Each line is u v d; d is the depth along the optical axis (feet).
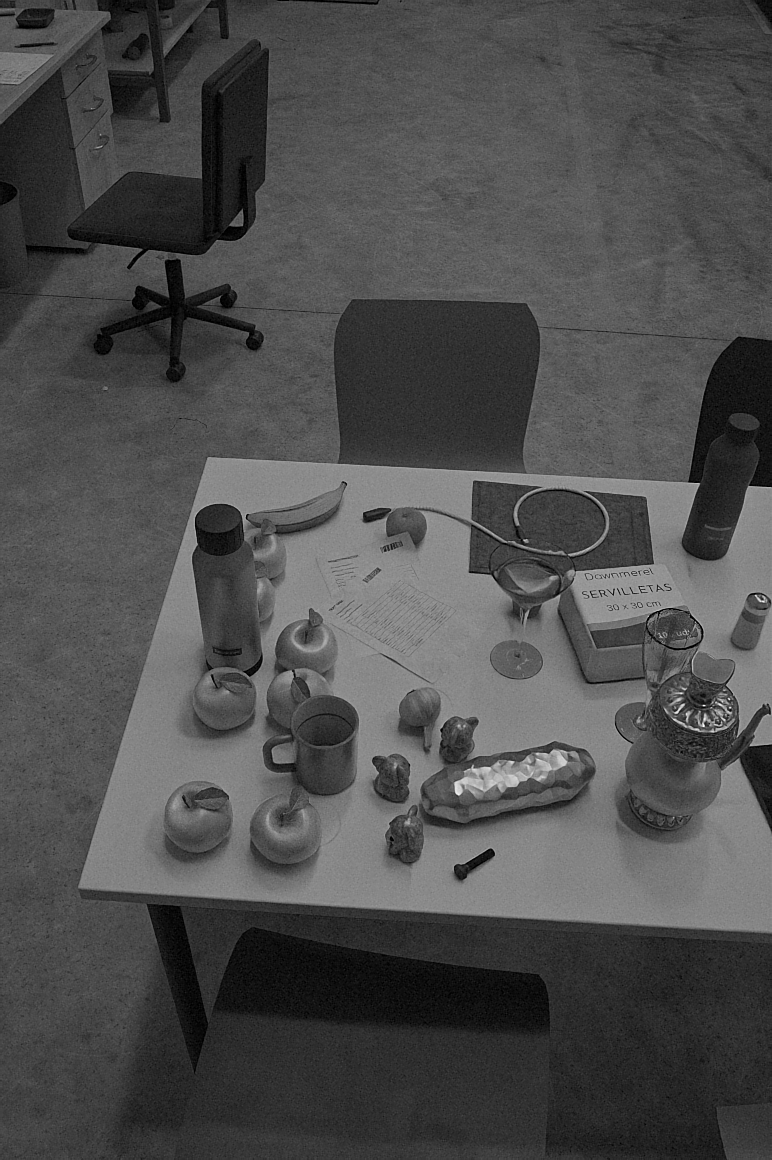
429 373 6.741
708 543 4.941
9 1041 5.615
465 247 12.909
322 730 4.063
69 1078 5.480
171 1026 5.700
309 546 5.035
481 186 14.335
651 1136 5.325
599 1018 5.782
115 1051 5.591
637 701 4.352
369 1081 4.125
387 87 17.357
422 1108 4.053
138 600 8.168
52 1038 5.634
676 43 19.681
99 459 9.517
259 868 3.734
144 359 10.810
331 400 10.310
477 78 17.813
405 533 4.947
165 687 4.355
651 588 4.522
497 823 3.896
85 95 11.797
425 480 5.440
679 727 3.473
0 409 10.084
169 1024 5.708
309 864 3.751
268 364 10.784
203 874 3.711
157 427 9.909
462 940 6.114
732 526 4.884
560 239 13.141
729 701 3.531
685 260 12.787
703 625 4.692
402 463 7.046
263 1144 3.949
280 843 3.600
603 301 11.951
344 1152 3.939
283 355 10.921
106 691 7.472
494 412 6.887
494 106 16.773
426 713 4.093
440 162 14.949
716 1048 5.667
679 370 10.872
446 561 4.975
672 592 4.506
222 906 3.682
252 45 9.339
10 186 11.716
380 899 3.653
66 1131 5.284
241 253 12.661
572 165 14.981
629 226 13.480
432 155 15.142
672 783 3.674
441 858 3.780
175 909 4.098
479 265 12.553
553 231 13.312
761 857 3.807
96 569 8.422
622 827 3.893
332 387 10.485
